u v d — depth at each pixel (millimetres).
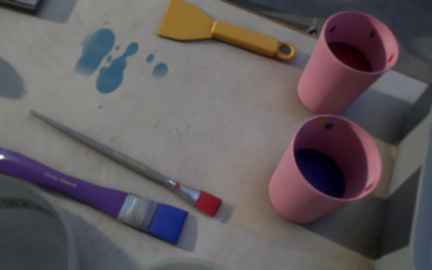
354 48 458
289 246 402
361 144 366
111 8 507
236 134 451
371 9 1884
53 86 446
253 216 411
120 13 505
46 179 387
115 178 409
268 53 500
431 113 363
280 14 1651
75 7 500
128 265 373
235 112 463
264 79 490
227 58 497
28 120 424
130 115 443
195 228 397
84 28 487
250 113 466
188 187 409
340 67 395
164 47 491
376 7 1895
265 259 393
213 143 442
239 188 422
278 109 474
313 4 1846
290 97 484
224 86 478
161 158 425
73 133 414
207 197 407
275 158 444
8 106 428
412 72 1742
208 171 426
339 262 401
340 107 456
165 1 525
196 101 463
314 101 460
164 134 438
